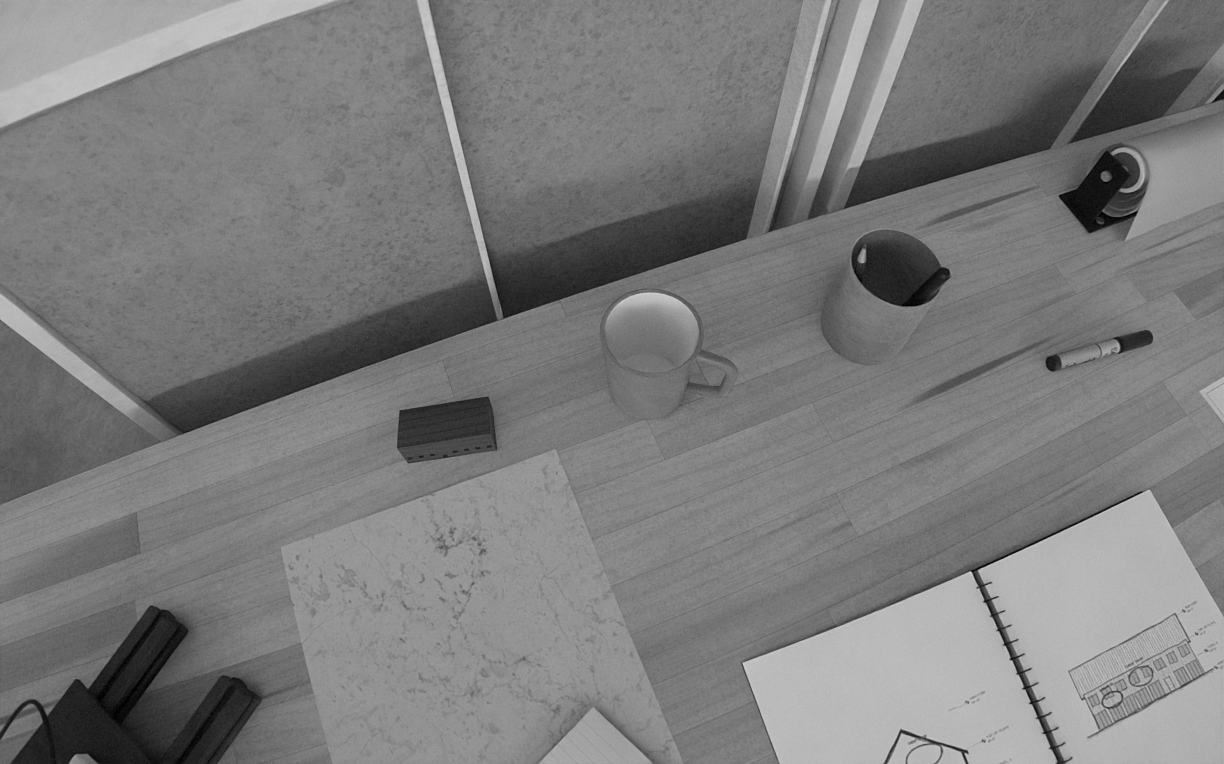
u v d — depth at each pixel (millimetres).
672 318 578
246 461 598
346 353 724
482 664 516
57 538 562
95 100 380
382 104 483
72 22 371
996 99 757
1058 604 510
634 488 582
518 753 485
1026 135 854
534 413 616
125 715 488
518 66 524
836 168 783
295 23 400
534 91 552
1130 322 650
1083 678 481
